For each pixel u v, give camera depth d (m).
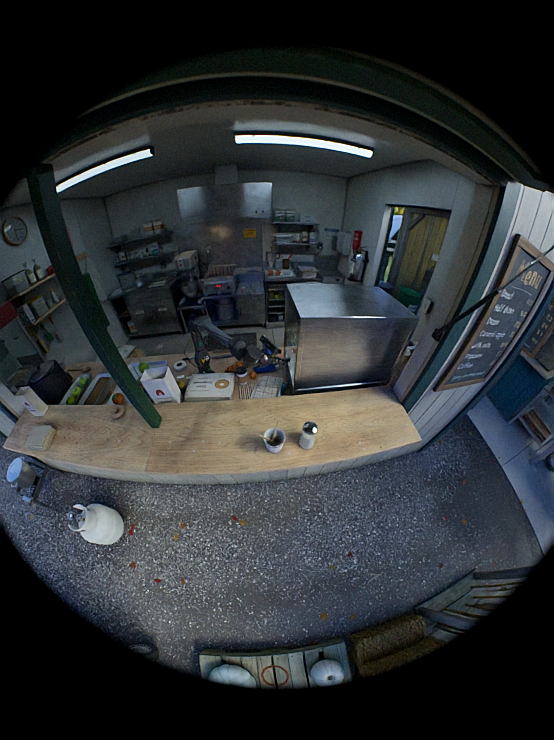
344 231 2.805
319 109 0.202
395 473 1.538
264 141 1.029
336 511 1.330
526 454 1.407
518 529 0.844
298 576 0.967
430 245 3.076
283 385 1.128
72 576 0.607
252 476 1.364
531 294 0.498
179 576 0.889
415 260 3.303
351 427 0.804
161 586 0.801
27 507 0.837
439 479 1.434
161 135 0.762
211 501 1.359
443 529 1.089
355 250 2.582
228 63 0.084
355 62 0.076
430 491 1.368
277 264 3.175
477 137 0.133
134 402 0.628
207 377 1.100
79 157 0.190
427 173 1.032
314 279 2.779
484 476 1.363
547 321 0.962
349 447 0.734
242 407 0.874
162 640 0.487
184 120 0.210
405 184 1.319
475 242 0.408
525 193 0.240
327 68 0.095
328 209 2.627
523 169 0.130
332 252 3.138
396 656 0.340
